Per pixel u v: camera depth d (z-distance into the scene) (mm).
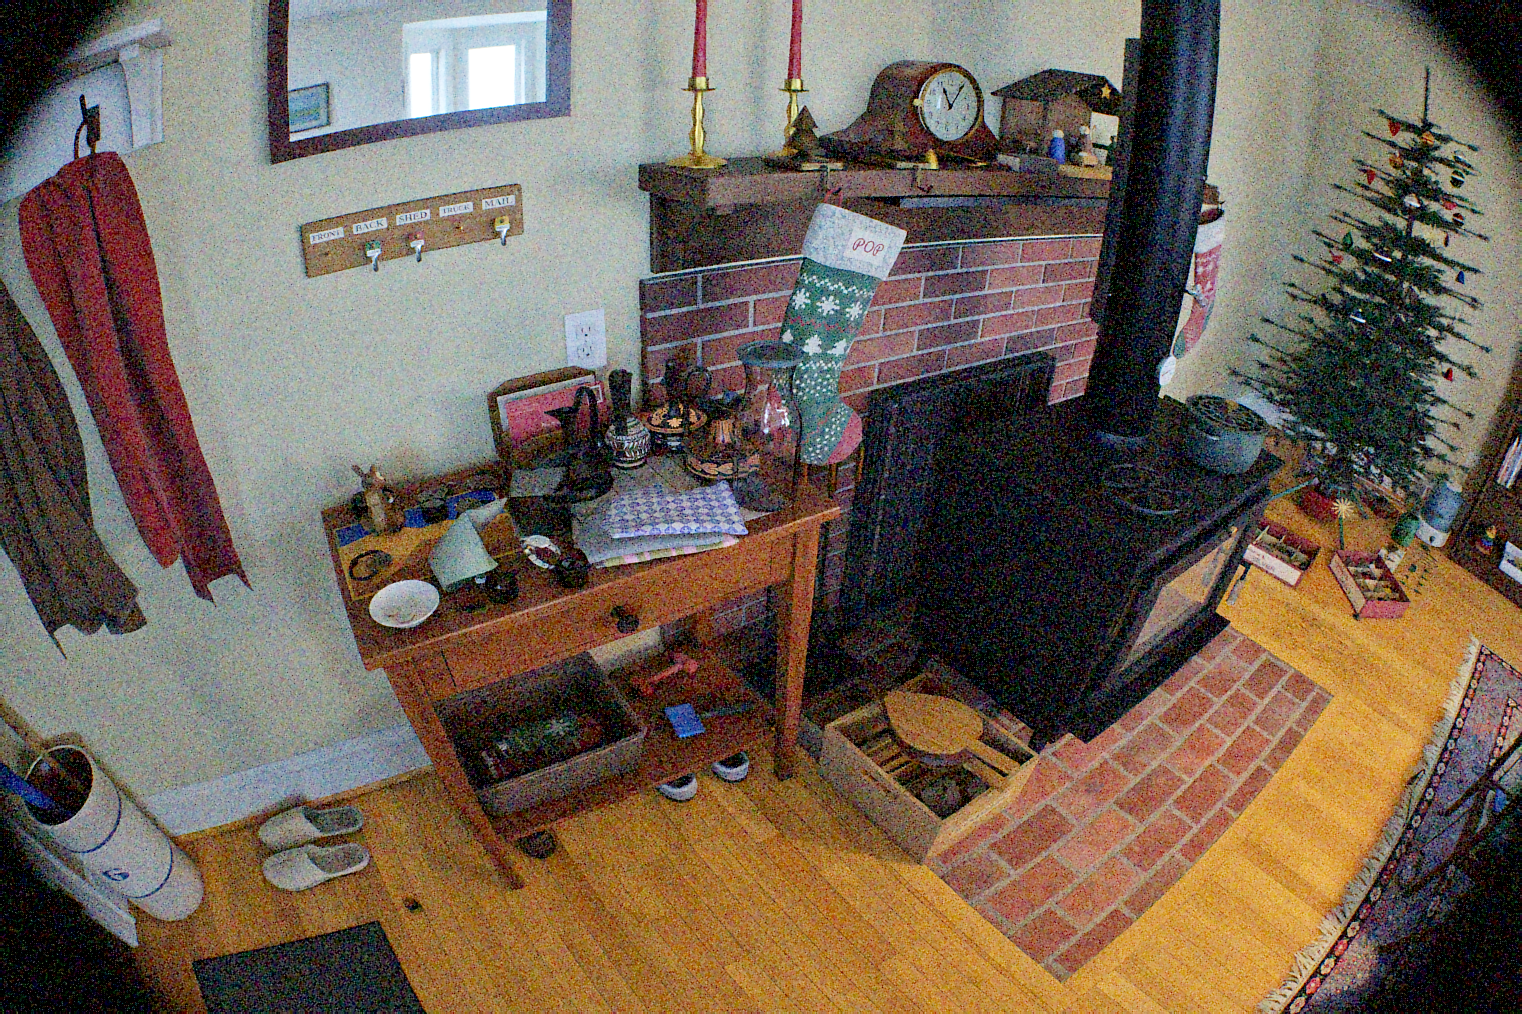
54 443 705
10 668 814
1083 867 1342
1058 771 1586
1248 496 1420
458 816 1426
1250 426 1334
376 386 1081
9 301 573
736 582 1147
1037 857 1378
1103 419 1421
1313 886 1170
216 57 654
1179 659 1565
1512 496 1933
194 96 669
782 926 1249
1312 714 1661
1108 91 1369
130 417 755
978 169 1262
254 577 1098
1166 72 1001
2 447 622
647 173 1106
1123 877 1303
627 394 1152
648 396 1357
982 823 1457
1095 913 1231
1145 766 1577
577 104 1012
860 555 1884
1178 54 967
